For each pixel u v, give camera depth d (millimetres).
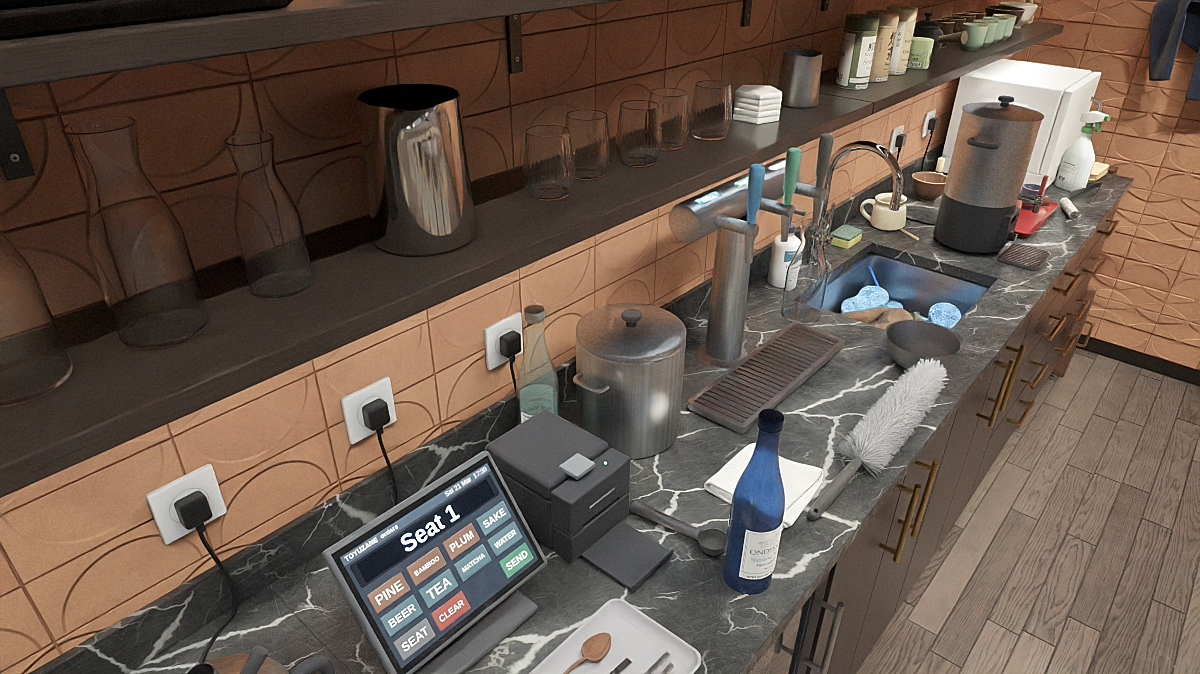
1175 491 2639
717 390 1560
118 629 954
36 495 838
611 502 1185
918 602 2220
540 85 1207
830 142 1455
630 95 1384
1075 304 2901
